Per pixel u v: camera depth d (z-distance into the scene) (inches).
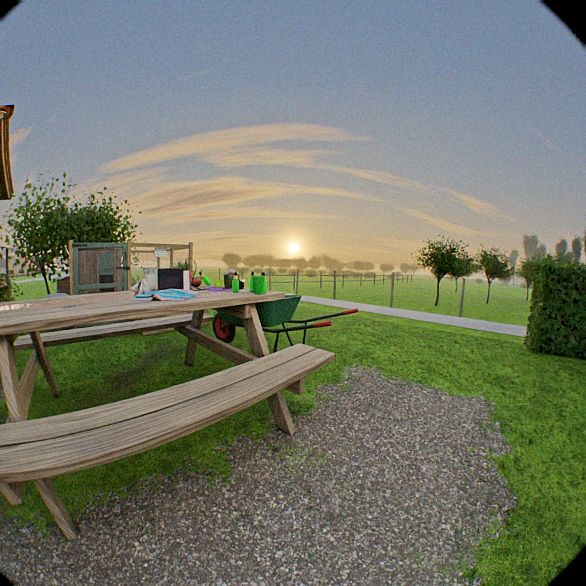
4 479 5.81
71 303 32.19
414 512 21.91
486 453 29.02
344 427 47.10
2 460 7.18
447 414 46.19
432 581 8.81
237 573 14.38
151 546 15.57
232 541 19.54
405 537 17.80
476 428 37.76
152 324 65.04
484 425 37.80
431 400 54.03
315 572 14.78
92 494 20.34
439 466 30.30
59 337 43.55
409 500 24.60
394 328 134.06
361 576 13.13
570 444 16.42
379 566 14.10
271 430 46.46
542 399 37.63
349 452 38.79
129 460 31.04
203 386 32.67
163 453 35.30
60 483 18.91
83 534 12.32
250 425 47.89
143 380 62.61
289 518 24.28
